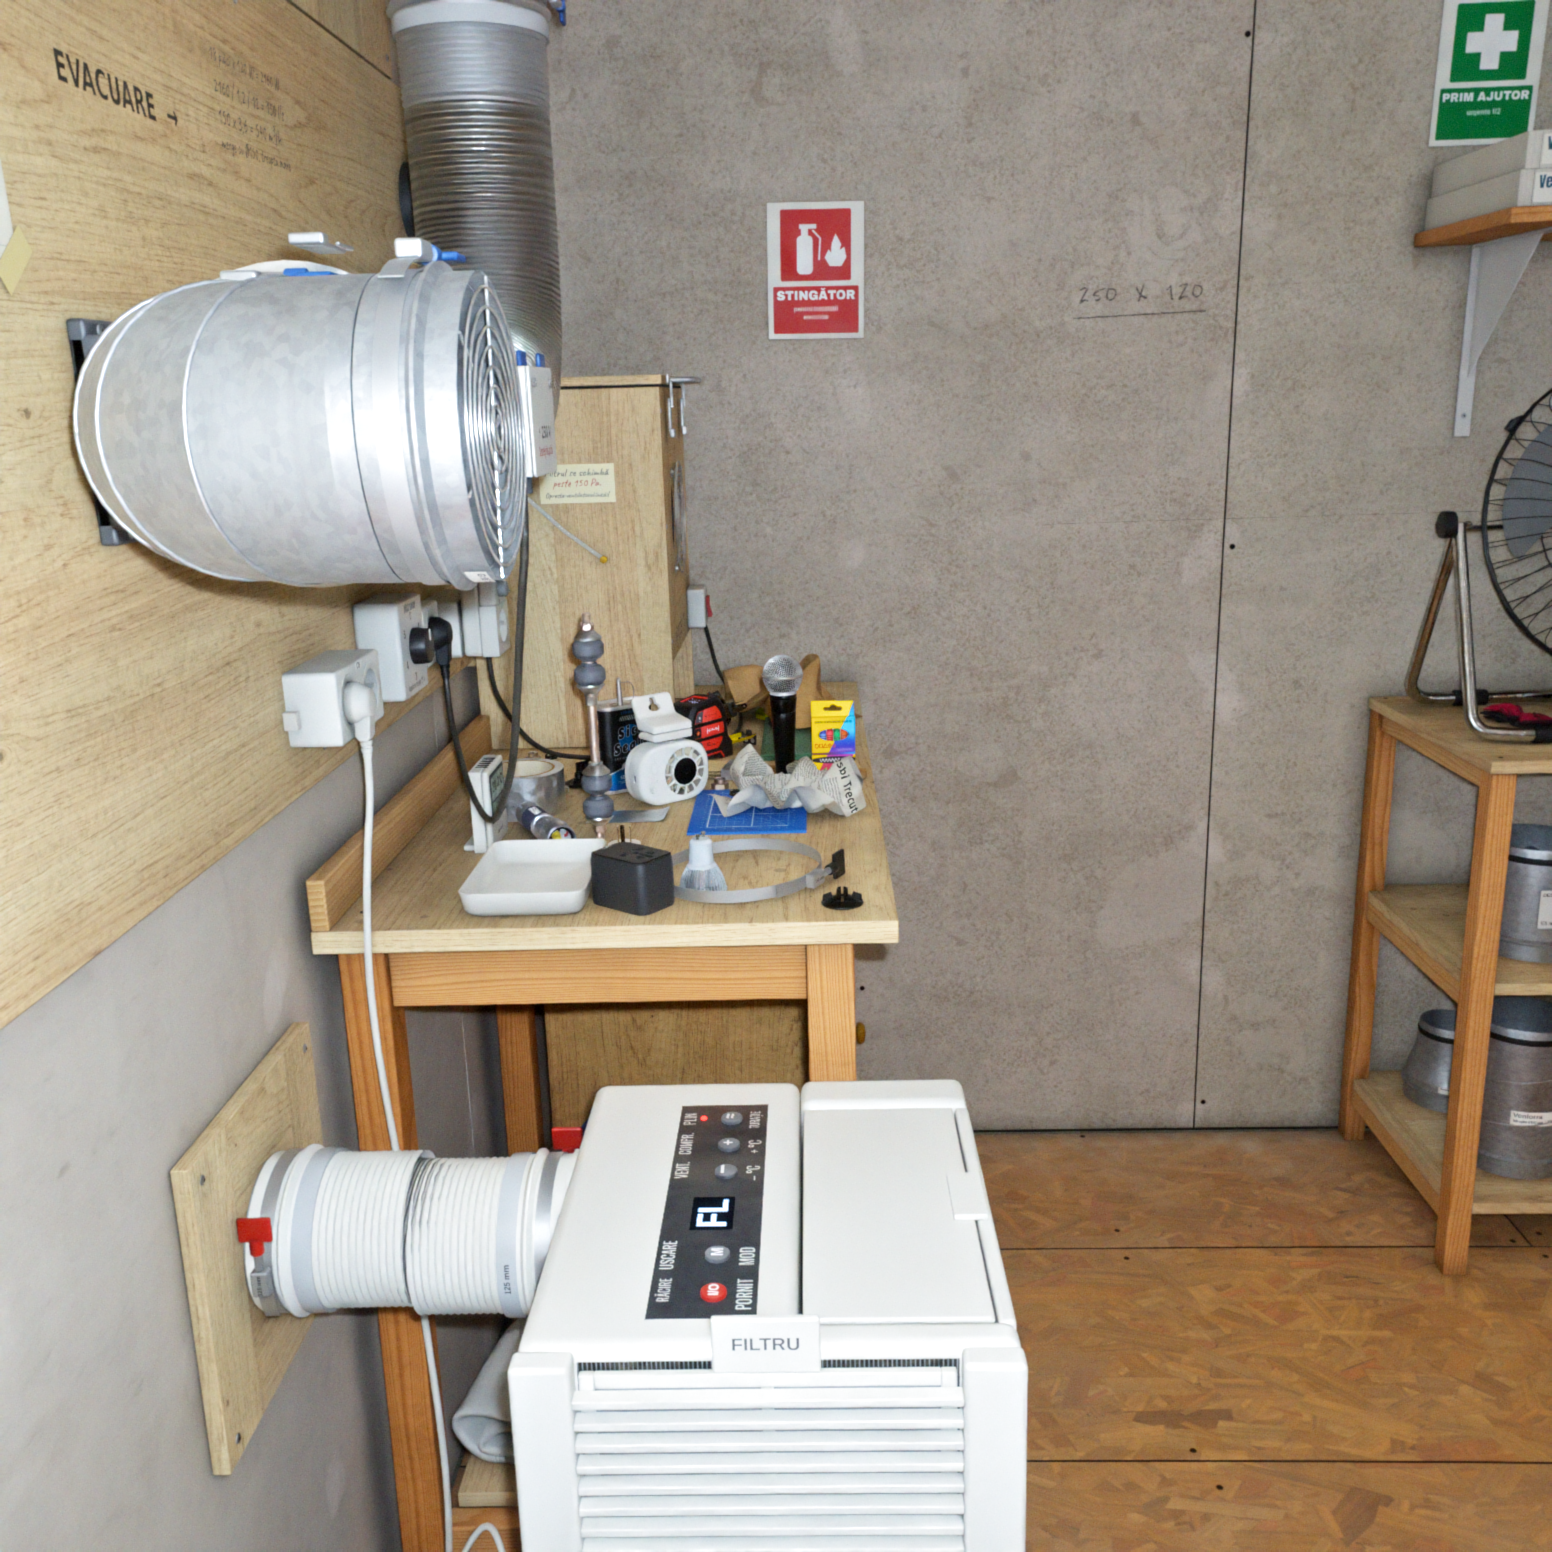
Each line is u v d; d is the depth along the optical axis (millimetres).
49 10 901
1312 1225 2335
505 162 1448
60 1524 908
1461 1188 2161
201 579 1093
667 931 1320
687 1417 933
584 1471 939
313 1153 1212
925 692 2435
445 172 1447
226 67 1171
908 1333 944
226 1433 1117
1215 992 2565
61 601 891
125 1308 993
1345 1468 1818
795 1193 1120
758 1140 1193
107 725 944
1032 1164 2538
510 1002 1384
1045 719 2443
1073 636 2405
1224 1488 1790
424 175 1461
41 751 864
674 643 2010
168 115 1061
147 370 703
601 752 1752
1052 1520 1746
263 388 675
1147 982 2563
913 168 2223
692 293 2278
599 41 2188
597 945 1326
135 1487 1005
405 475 676
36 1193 884
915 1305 978
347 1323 1445
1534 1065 2181
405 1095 1424
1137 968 2556
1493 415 2299
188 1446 1087
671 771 1712
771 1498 950
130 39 1007
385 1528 1559
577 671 1522
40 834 861
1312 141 2202
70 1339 921
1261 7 2157
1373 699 2397
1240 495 2340
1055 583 2383
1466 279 2248
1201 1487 1792
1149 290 2262
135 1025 1013
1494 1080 2214
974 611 2398
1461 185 2106
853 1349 937
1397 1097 2490
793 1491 939
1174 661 2412
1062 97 2193
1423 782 2457
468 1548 1534
